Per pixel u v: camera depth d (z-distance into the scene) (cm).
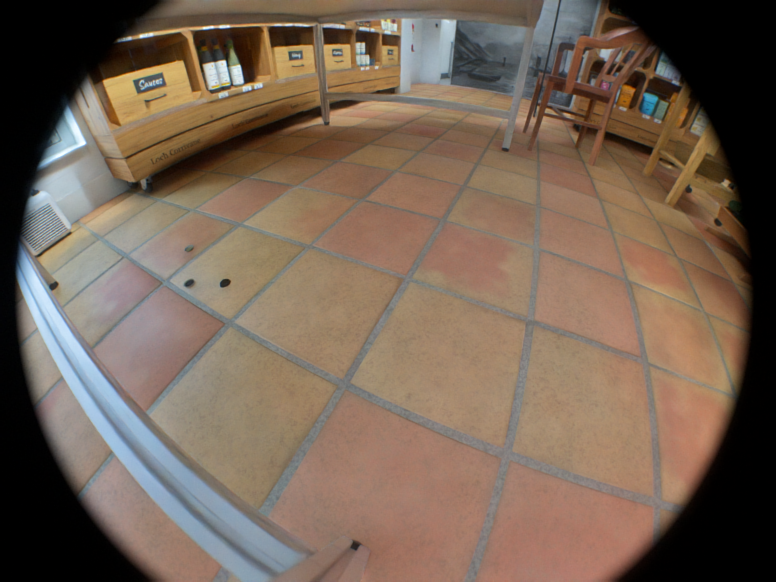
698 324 55.2
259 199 95.5
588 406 43.0
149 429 20.1
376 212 87.5
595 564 25.7
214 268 68.6
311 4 87.8
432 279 65.9
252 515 17.3
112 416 21.1
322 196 95.6
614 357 49.9
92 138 88.6
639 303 60.8
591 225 87.5
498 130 176.2
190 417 41.2
